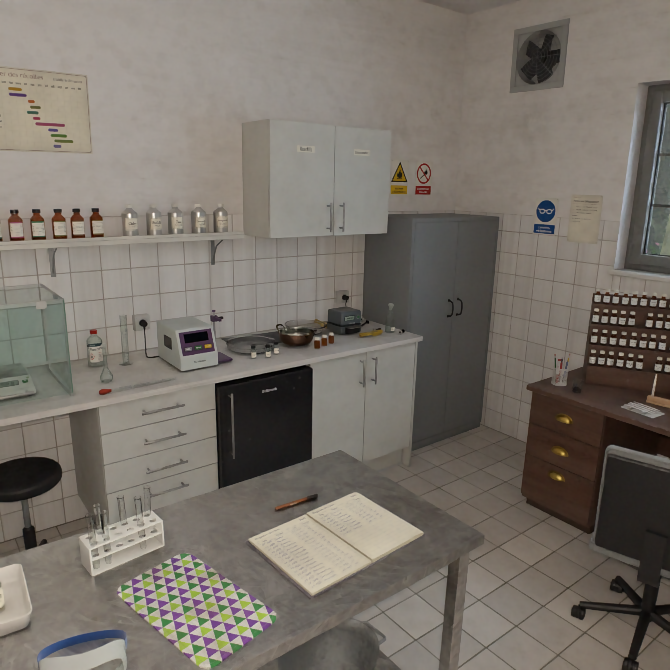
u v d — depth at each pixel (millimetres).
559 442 3073
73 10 2586
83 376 2687
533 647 2296
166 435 2667
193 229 3056
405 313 3704
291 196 3152
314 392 3156
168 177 3020
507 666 2202
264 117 3281
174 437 2646
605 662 2222
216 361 2872
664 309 3135
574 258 3680
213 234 3029
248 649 1153
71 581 1336
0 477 2425
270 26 3183
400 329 3762
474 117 4142
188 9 2895
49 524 3021
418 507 1685
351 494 1723
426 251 3669
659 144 3300
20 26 2475
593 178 3505
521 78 3788
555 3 3533
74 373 2726
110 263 2933
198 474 2817
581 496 3009
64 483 3025
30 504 2939
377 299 3903
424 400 3968
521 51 3779
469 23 4059
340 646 1912
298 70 3348
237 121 3187
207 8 2952
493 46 3931
